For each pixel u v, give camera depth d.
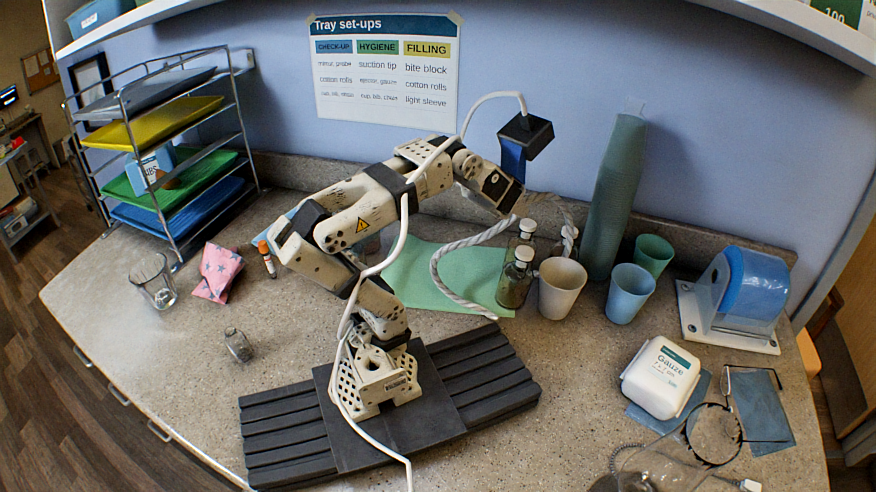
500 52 0.569
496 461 0.395
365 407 0.388
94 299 0.561
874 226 1.026
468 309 0.585
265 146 0.855
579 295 0.608
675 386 0.405
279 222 0.296
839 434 0.956
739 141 0.501
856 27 0.182
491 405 0.415
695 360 0.433
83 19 0.434
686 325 0.534
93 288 0.585
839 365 1.123
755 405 0.407
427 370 0.447
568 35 0.516
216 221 0.777
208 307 0.573
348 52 0.646
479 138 0.675
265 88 0.753
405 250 0.673
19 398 1.044
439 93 0.644
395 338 0.406
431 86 0.641
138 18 0.359
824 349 1.280
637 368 0.436
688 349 0.505
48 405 1.084
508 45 0.557
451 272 0.651
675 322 0.551
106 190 0.702
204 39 0.717
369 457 0.355
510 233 0.741
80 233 2.259
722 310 0.495
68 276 0.607
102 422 1.118
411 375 0.423
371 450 0.362
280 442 0.365
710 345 0.506
